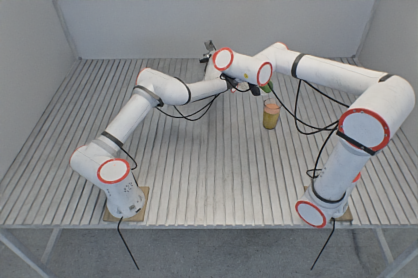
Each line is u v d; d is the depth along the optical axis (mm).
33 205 1251
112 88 1817
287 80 1856
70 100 1746
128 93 1781
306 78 932
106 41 1964
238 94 1763
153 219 1200
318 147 1463
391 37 1632
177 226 1195
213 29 1901
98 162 1116
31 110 1560
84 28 1901
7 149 1381
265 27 1890
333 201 936
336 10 1812
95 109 1681
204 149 1462
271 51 984
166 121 1624
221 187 1305
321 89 1788
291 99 1725
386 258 1603
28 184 1326
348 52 2012
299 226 1190
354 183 1052
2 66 1353
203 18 1851
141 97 1240
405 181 1315
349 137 733
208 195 1277
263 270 1776
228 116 1629
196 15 1838
